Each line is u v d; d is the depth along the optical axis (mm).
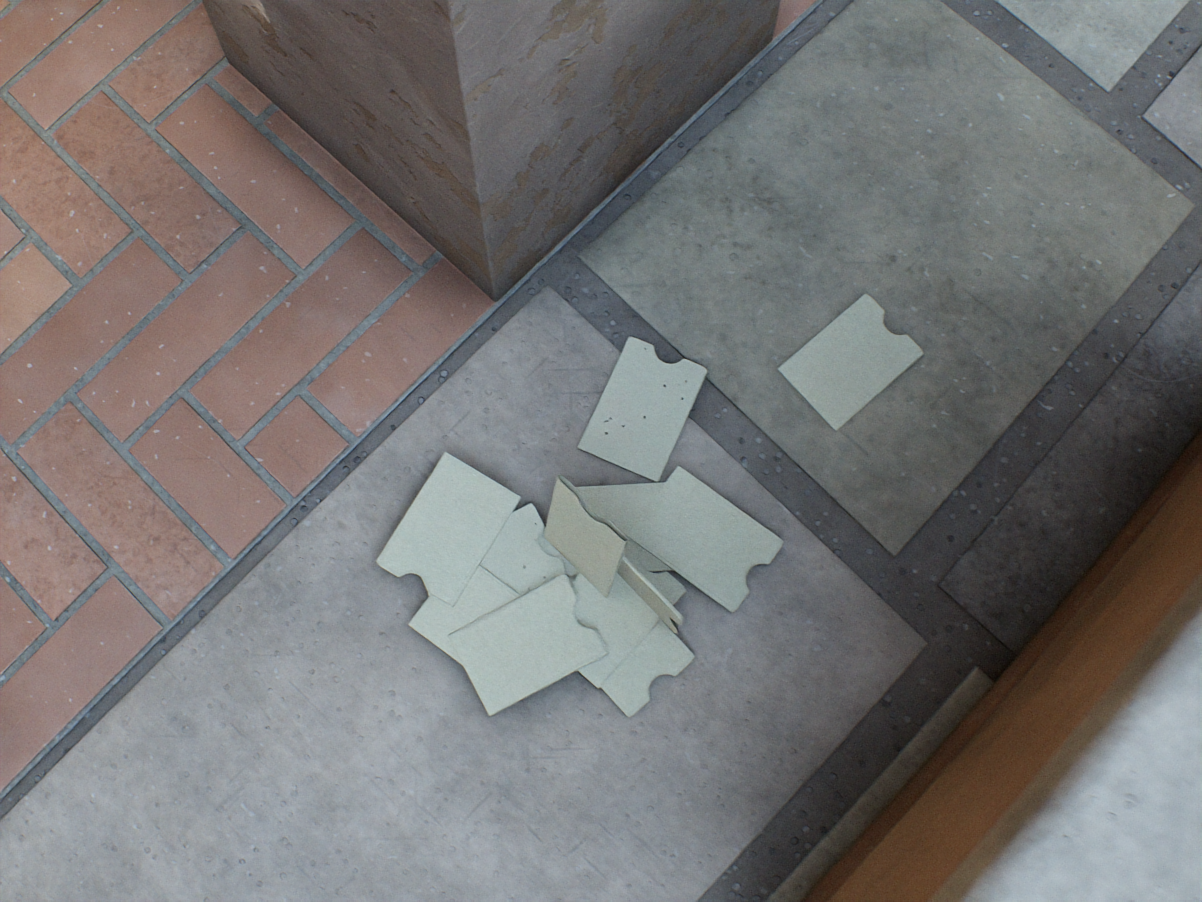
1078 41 1129
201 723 981
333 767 973
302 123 1093
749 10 1035
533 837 959
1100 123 1111
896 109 1110
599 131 979
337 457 1035
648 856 955
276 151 1102
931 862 670
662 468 1028
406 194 1023
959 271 1071
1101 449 1031
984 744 816
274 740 978
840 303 1064
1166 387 1045
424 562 997
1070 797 459
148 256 1079
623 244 1079
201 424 1041
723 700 984
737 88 1119
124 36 1134
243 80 1121
